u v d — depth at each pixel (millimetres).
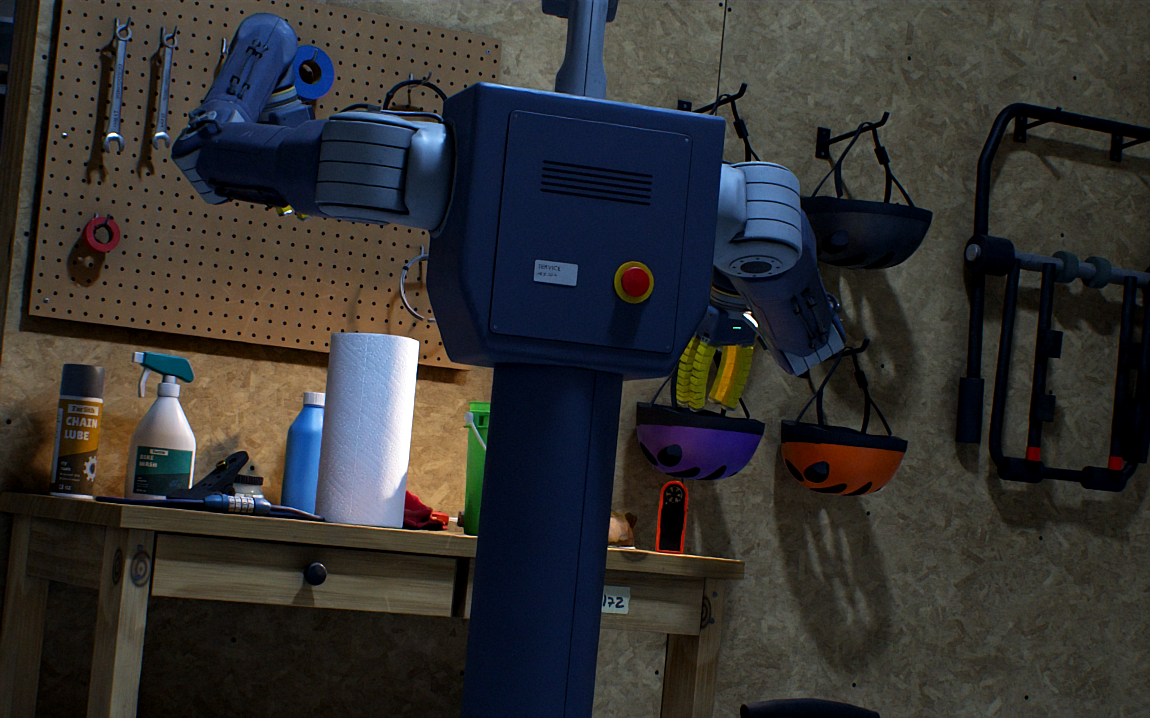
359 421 3725
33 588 3802
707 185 2929
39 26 3926
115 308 3960
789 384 4610
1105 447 4977
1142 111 5030
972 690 4811
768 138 4591
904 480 4736
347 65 4158
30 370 3915
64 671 3938
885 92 4721
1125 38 5010
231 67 3489
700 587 3887
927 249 4766
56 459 3822
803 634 4621
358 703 4183
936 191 4778
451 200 2897
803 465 4446
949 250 4792
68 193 3924
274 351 4115
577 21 2968
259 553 3530
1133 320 4880
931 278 4770
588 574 2887
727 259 3036
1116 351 4992
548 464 2870
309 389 4144
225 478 3669
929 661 4761
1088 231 4960
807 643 4625
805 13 4633
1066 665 4924
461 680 4277
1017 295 4871
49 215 3909
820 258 4518
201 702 4048
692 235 2922
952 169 4797
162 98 3960
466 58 4266
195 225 4026
